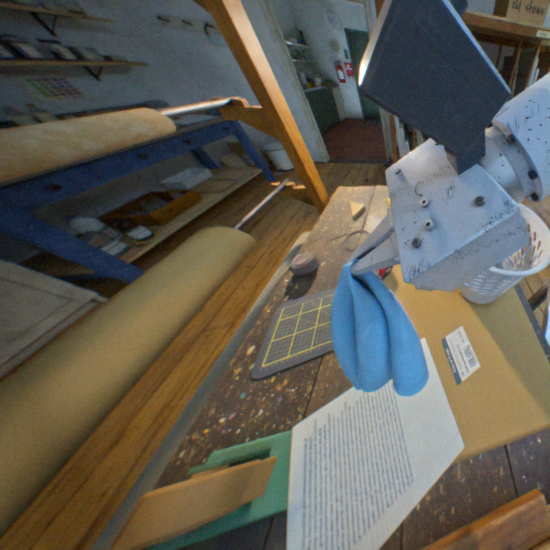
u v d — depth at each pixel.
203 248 0.474
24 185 0.859
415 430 0.356
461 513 0.294
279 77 2.146
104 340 0.318
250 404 0.362
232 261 0.514
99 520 0.634
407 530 0.279
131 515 0.202
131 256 1.183
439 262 0.086
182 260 0.439
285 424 0.347
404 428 0.357
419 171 0.133
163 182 1.668
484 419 0.377
